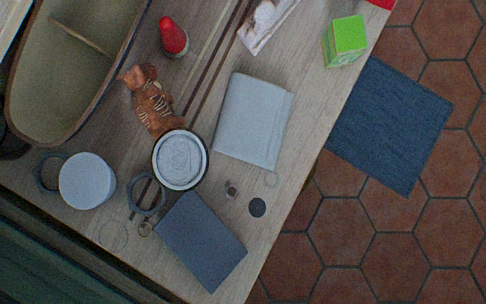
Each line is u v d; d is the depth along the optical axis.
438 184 1.724
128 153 0.875
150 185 0.874
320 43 0.880
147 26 0.881
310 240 1.722
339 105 0.878
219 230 0.837
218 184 0.874
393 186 1.723
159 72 0.879
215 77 0.877
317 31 0.881
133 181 0.859
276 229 0.873
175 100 0.876
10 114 0.770
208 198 0.874
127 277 1.000
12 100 0.779
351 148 1.725
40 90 0.833
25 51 0.782
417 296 1.718
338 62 0.838
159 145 0.702
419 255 1.718
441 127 1.728
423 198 1.723
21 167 0.875
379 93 1.731
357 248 1.719
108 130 0.876
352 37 0.770
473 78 1.736
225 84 0.879
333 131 1.727
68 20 0.840
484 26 1.737
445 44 1.736
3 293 0.710
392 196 1.723
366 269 1.717
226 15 0.881
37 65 0.820
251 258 0.871
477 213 1.723
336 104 0.878
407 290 1.715
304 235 1.720
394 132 1.727
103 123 0.877
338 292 1.715
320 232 1.720
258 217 0.872
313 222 1.721
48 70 0.837
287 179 0.875
